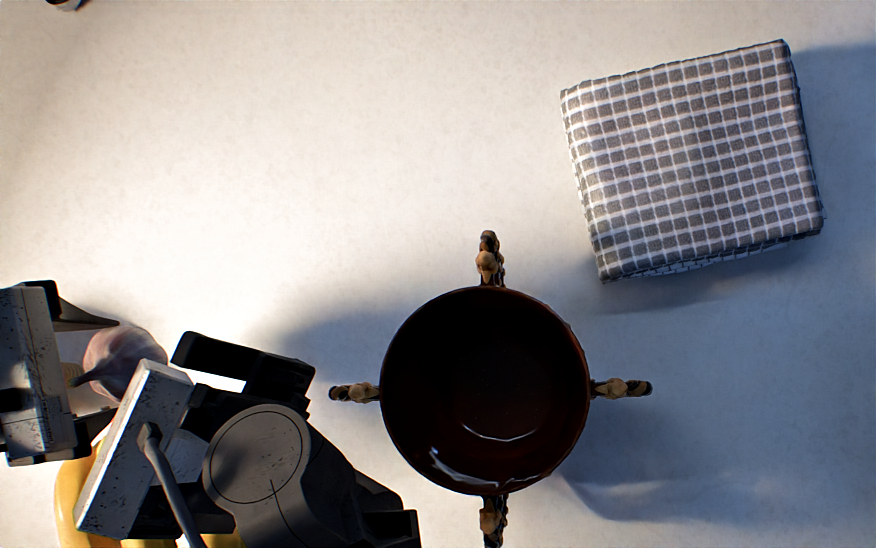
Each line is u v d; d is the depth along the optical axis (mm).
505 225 770
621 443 765
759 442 765
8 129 773
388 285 769
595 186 706
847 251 769
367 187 771
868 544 763
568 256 769
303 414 616
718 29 774
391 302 768
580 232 770
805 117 772
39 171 772
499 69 774
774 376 766
